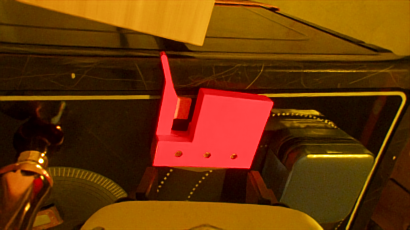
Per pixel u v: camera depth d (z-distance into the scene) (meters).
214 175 0.352
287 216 0.131
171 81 0.271
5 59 0.240
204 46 0.328
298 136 0.331
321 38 0.427
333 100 0.346
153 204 0.134
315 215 0.350
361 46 0.437
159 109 0.288
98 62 0.258
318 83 0.327
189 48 0.315
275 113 0.333
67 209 0.320
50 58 0.249
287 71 0.310
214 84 0.295
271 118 0.335
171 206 0.133
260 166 0.365
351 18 1.361
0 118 0.259
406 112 0.382
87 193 0.317
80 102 0.270
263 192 0.177
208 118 0.285
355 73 0.334
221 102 0.281
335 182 0.332
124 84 0.271
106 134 0.291
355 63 0.333
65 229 0.331
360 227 0.475
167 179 0.337
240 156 0.318
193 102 0.300
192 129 0.295
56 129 0.276
